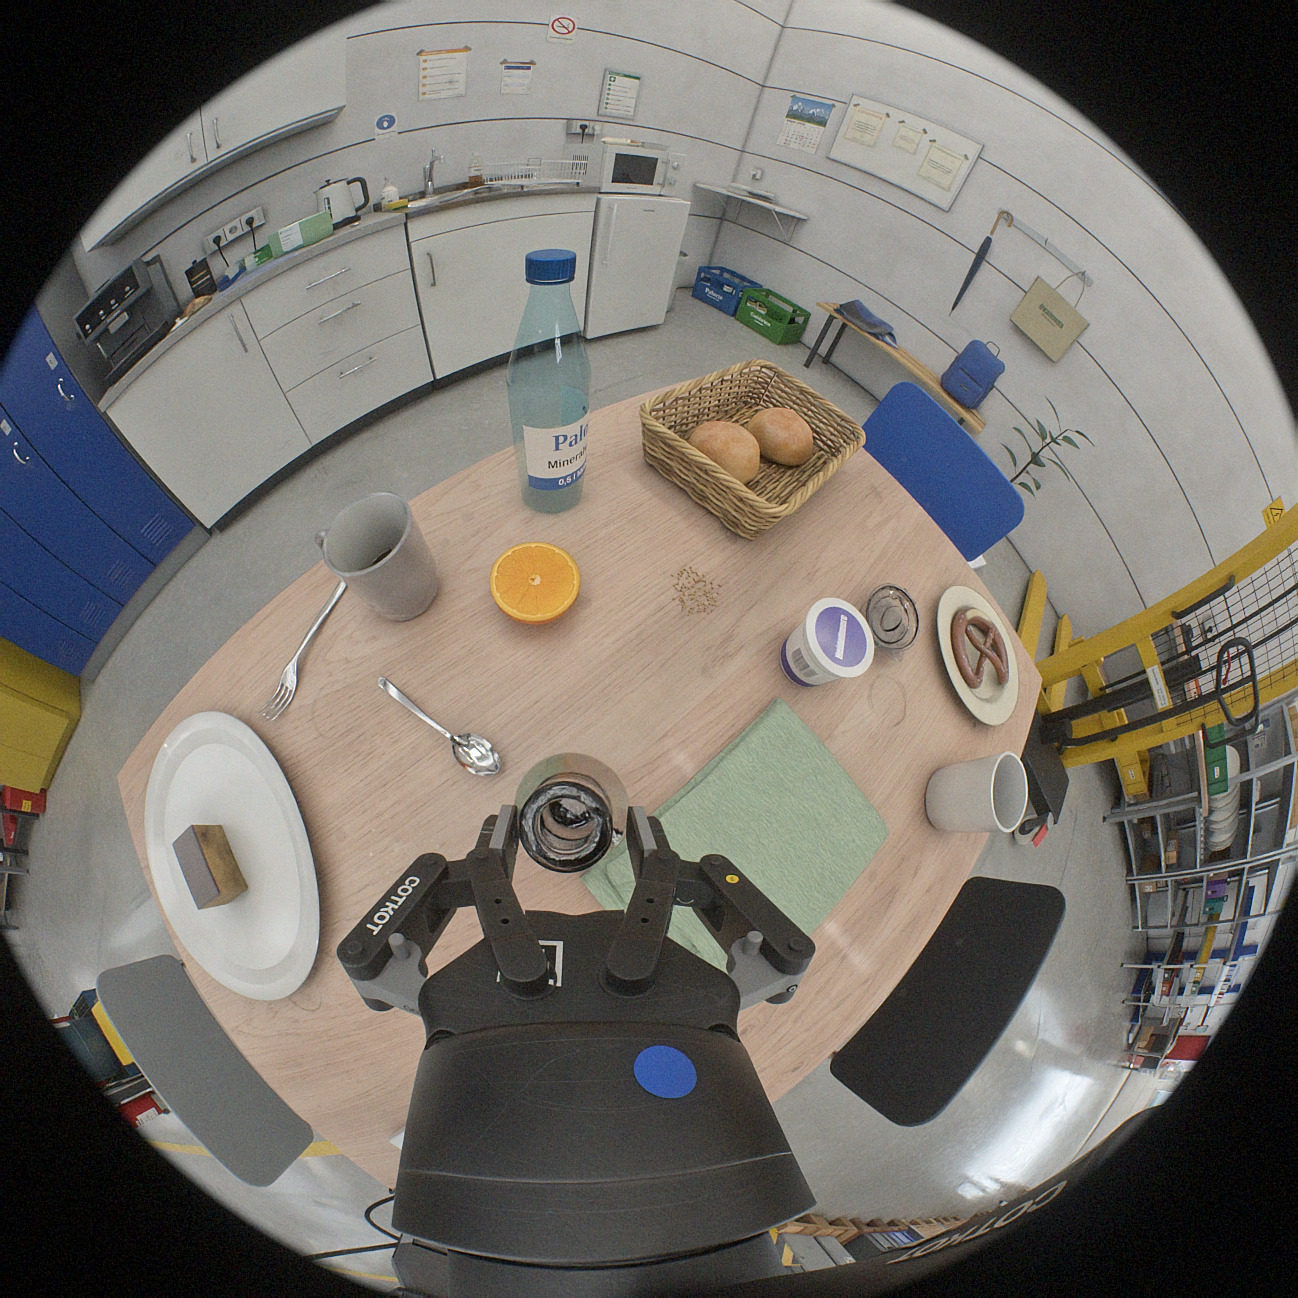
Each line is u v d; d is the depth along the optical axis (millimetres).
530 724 312
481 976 73
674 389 382
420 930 93
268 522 1103
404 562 261
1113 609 1238
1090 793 1243
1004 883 375
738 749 315
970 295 1031
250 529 1080
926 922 286
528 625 341
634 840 154
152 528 714
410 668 312
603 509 396
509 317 1284
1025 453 1377
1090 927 917
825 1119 605
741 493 339
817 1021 241
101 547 496
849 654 300
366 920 80
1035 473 1386
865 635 309
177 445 605
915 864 309
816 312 1870
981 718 361
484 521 372
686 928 265
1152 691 564
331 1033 170
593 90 509
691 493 409
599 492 403
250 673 278
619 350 1708
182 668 844
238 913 188
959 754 360
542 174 959
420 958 78
